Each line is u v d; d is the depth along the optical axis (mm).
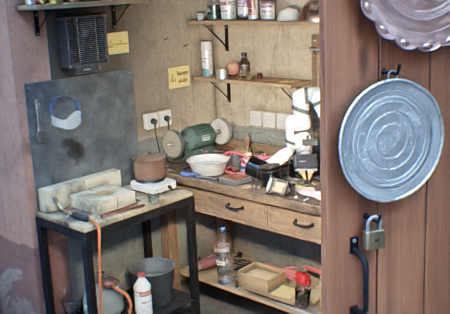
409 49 1196
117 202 3394
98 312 3444
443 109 1297
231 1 3903
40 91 3349
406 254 1334
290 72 3838
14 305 3688
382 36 1173
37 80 3331
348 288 1300
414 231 1330
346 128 1195
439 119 1260
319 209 3126
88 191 3491
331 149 1225
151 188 3565
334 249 1271
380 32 1169
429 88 1277
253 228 4269
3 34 3223
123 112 3741
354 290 1306
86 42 3444
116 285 3563
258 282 3746
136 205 3449
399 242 1322
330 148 1224
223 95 4217
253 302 4158
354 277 1300
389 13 1175
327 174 1233
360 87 1221
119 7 3634
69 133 3503
